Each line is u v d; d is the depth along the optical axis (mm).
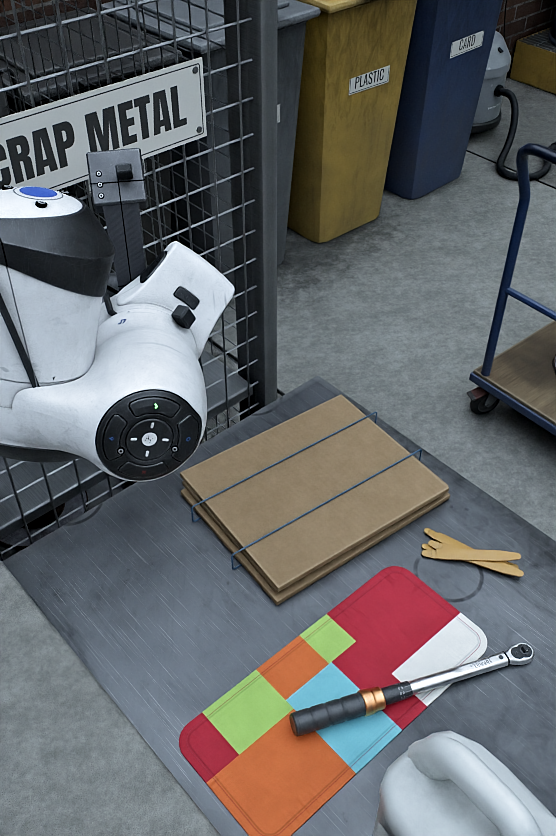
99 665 986
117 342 587
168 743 917
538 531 1136
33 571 1085
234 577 1079
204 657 994
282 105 2727
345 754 906
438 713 943
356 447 1210
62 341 544
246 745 913
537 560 1100
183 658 993
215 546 1116
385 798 662
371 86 2961
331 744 914
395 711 942
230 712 941
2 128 903
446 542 1114
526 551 1111
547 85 4397
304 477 1167
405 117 3332
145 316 630
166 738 921
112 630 1021
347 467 1181
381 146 3194
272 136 1169
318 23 2693
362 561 1098
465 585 1071
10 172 936
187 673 979
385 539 1125
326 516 1115
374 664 985
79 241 523
